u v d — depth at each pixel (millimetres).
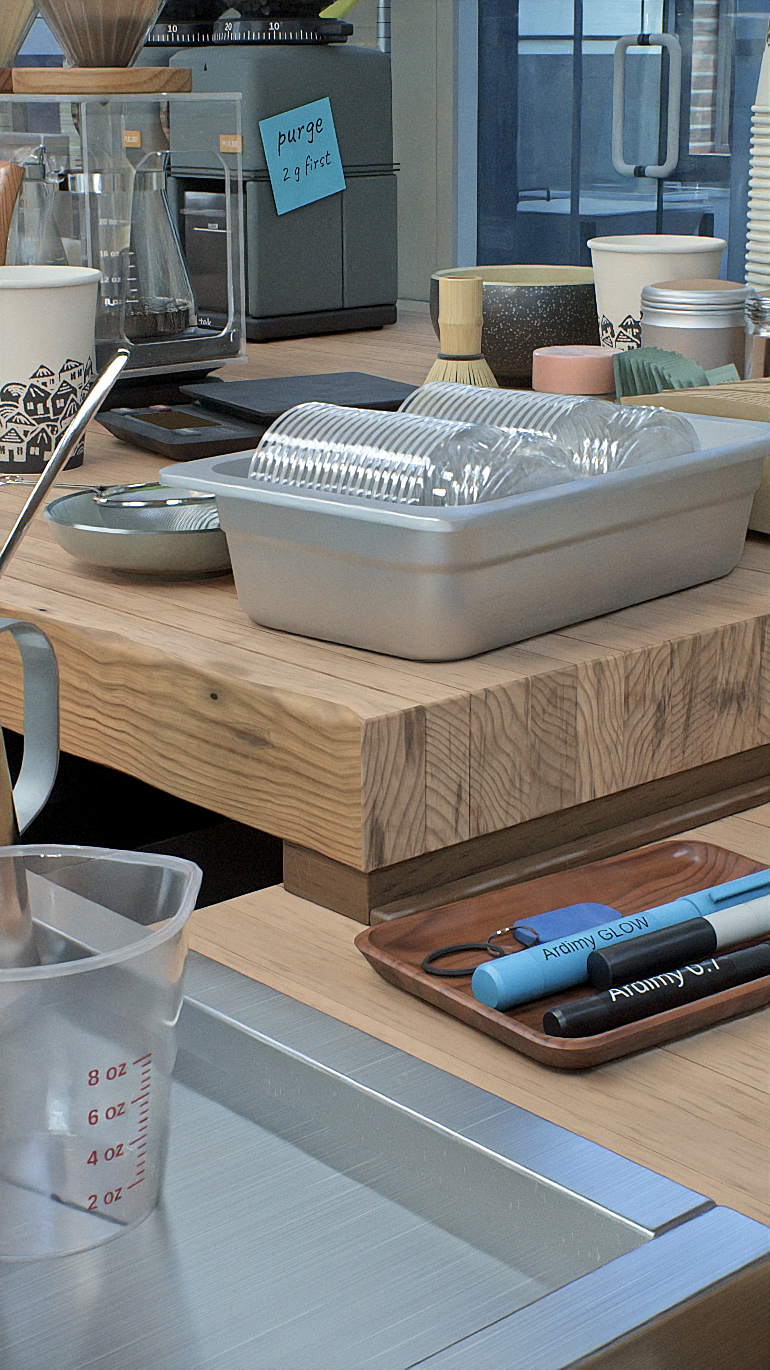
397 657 849
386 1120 631
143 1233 595
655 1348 520
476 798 814
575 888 804
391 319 1881
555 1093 666
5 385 1209
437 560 814
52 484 722
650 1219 564
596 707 850
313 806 798
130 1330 549
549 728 834
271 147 1750
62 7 1377
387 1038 703
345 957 767
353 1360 536
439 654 835
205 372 1468
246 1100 671
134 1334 547
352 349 1759
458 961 751
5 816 711
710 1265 542
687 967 716
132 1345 543
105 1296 564
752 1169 619
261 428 1273
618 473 869
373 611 840
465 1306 559
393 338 1827
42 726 796
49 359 1208
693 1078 675
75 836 974
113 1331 549
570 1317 520
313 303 1817
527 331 1494
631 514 891
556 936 759
